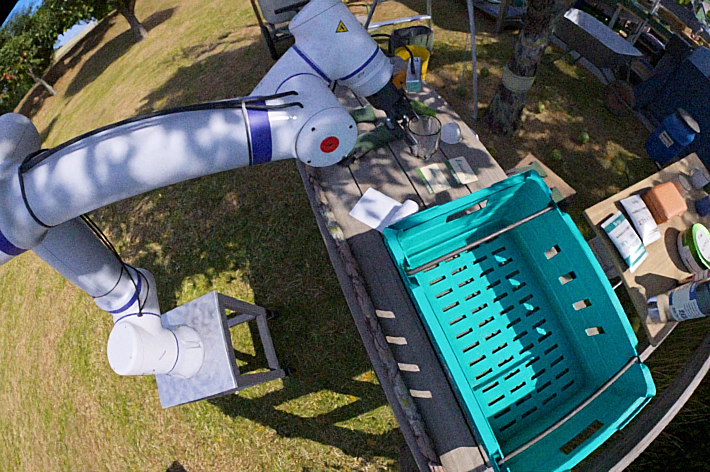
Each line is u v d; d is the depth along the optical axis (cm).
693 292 41.5
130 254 157.7
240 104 25.3
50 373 124.5
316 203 72.5
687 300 43.2
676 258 62.3
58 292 150.7
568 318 55.8
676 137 128.0
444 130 77.2
